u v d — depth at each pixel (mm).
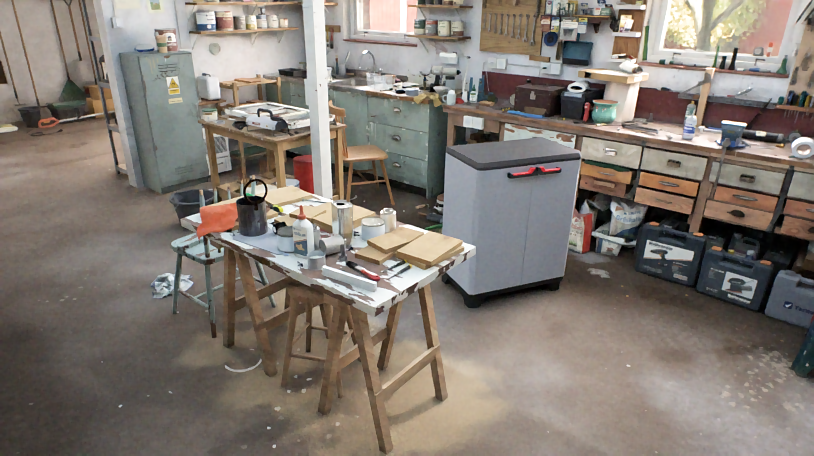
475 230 2990
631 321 3092
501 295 3347
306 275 1994
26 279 3468
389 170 5083
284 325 3019
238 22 5282
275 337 2912
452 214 3204
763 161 3115
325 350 2811
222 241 2299
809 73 3303
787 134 3470
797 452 2202
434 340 2389
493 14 4528
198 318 3074
